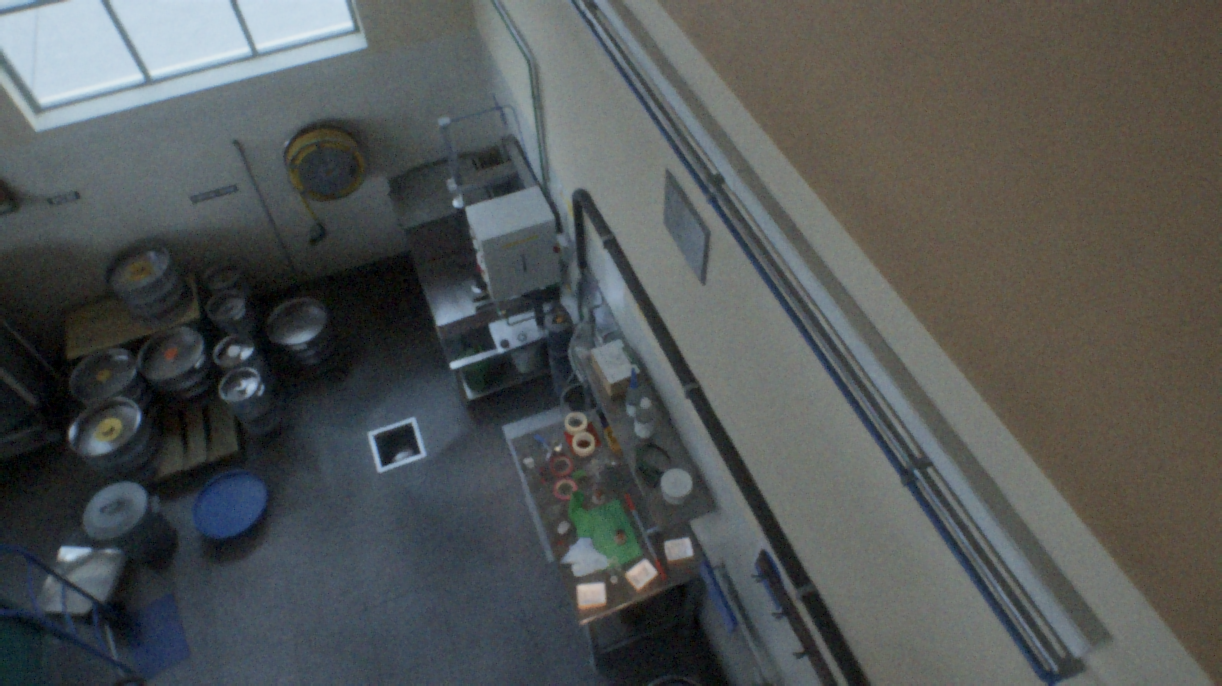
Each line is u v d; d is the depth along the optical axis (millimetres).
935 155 1306
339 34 4713
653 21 2237
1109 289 1064
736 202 2105
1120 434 1126
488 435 5127
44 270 4964
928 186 1348
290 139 4869
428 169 5340
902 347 1582
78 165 4554
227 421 5089
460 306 5117
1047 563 1351
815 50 1534
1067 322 1153
